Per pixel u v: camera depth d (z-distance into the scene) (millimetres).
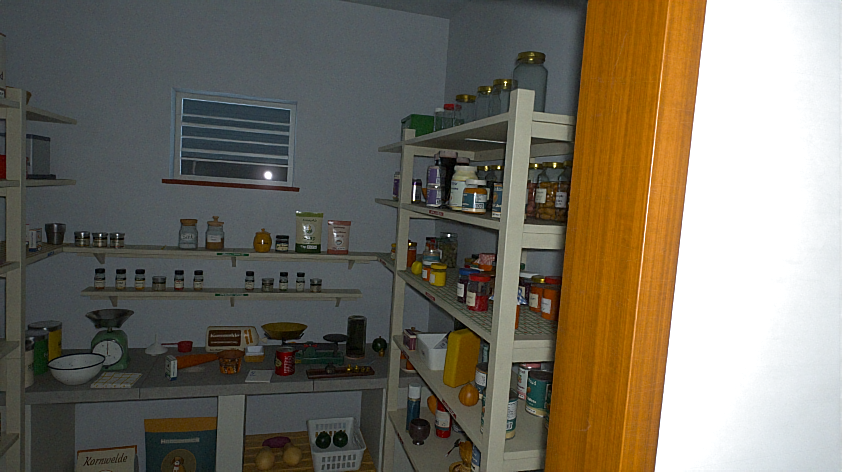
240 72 2642
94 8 2436
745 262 557
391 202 2521
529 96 1286
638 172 523
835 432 623
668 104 504
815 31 552
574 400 613
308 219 2701
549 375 1651
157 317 2647
